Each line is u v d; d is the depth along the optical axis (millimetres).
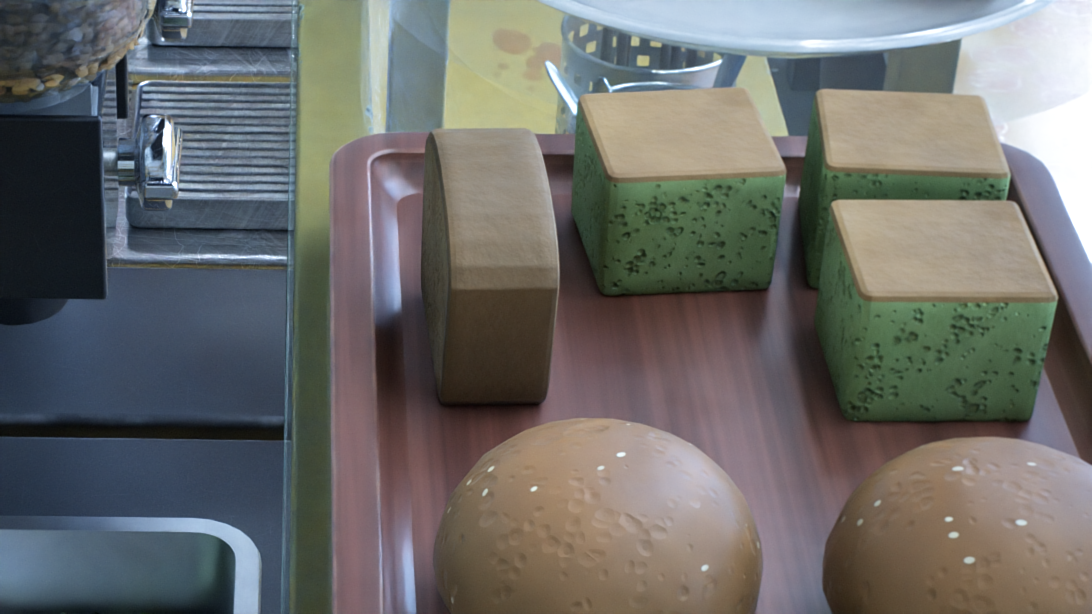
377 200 807
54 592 1352
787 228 803
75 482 1506
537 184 709
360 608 637
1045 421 722
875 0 940
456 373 712
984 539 606
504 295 695
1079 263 769
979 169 752
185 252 1721
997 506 612
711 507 620
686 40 886
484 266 693
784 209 812
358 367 722
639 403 727
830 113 780
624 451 628
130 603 1355
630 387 733
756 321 761
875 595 616
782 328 758
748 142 764
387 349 743
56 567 1344
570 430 637
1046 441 714
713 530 616
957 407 717
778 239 798
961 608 604
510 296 695
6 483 1504
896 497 623
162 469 1517
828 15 931
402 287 774
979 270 708
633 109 779
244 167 1806
